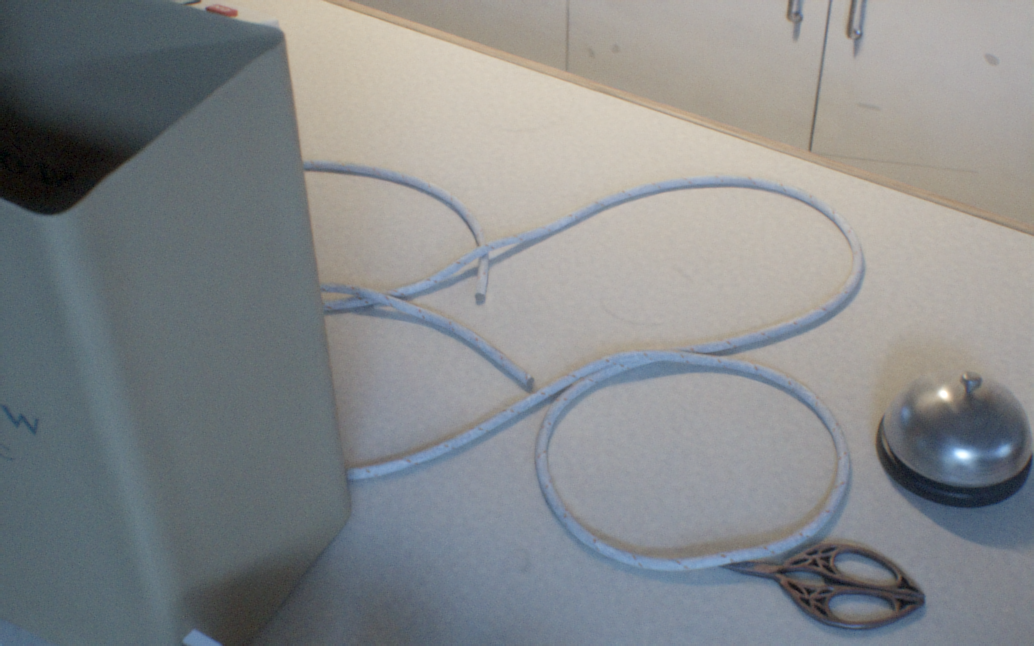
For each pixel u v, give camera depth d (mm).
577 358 886
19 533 669
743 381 870
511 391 865
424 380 873
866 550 765
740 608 743
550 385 858
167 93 656
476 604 746
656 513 792
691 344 895
